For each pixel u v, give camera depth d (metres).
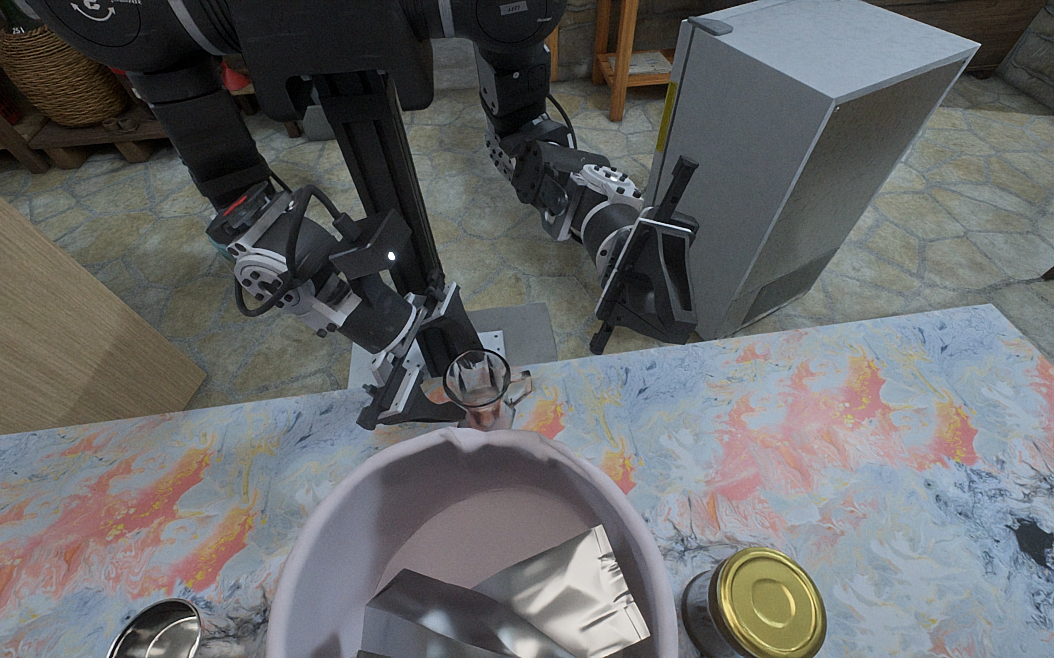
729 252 1.284
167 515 0.464
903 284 1.720
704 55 1.094
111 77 2.175
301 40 0.361
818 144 0.966
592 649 0.322
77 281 1.102
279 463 0.496
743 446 0.501
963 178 2.110
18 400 1.014
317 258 0.335
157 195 2.109
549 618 0.334
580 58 2.665
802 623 0.301
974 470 0.482
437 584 0.327
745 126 1.073
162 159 2.287
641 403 0.534
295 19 0.350
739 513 0.458
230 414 0.532
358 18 0.356
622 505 0.319
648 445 0.503
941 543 0.439
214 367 1.534
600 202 0.416
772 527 0.450
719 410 0.527
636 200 0.391
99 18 0.336
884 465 0.486
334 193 2.102
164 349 1.351
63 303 1.078
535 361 0.973
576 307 1.672
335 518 0.330
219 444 0.510
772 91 0.978
